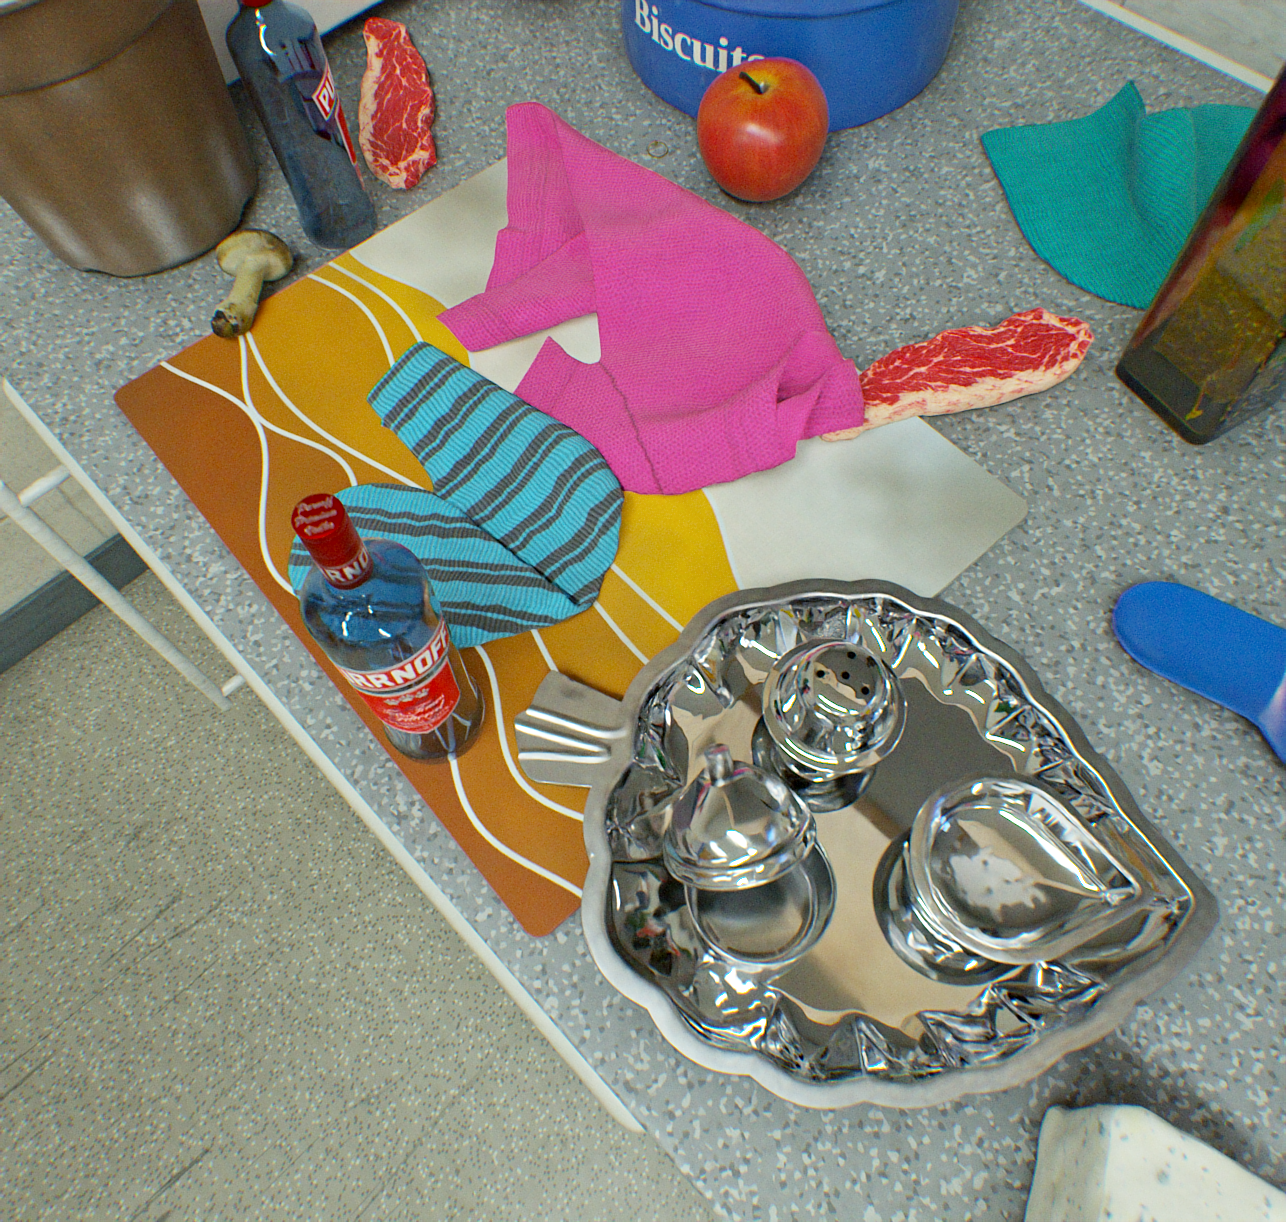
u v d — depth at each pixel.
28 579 1.387
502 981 0.433
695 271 0.501
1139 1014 0.354
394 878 1.292
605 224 0.506
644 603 0.434
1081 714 0.406
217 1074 1.194
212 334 0.515
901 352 0.479
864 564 0.438
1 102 0.432
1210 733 0.400
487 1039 1.200
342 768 0.408
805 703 0.356
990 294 0.510
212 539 0.461
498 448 0.461
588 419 0.470
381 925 1.266
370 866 1.301
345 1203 1.128
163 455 0.480
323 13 0.598
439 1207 1.122
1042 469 0.461
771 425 0.440
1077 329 0.485
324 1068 1.193
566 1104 1.165
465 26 0.628
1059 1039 0.336
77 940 1.272
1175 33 0.590
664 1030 0.340
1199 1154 0.275
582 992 0.365
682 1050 0.337
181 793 1.356
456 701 0.370
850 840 0.383
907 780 0.393
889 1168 0.336
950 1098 0.329
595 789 0.378
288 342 0.510
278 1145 1.157
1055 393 0.480
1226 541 0.440
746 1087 0.349
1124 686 0.411
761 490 0.458
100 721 1.409
